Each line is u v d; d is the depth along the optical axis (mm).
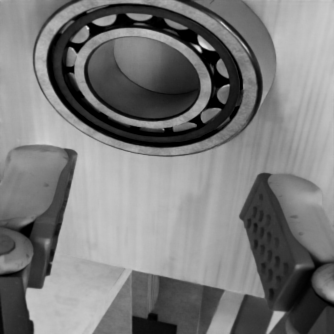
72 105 216
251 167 238
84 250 304
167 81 223
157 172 255
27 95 248
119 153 254
